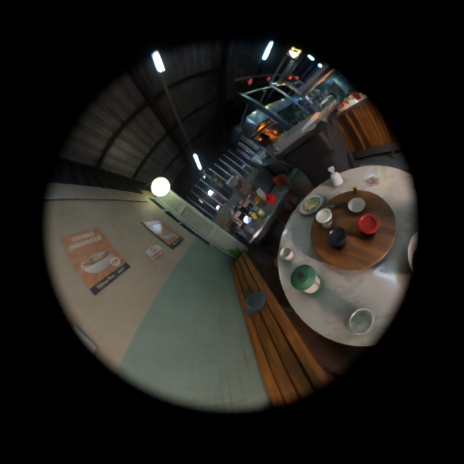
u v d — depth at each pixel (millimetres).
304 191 1683
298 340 218
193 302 527
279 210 957
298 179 2163
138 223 749
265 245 1777
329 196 370
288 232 550
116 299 178
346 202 223
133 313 198
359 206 161
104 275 196
